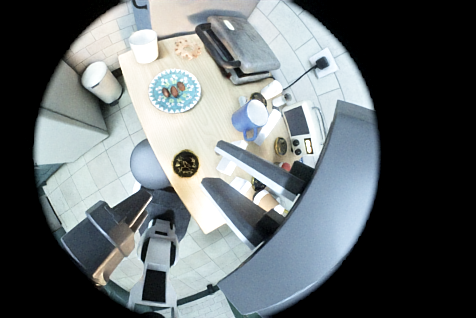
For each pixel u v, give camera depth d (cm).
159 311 76.7
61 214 63.4
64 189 68.0
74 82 42.7
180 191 31.6
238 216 5.4
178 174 30.1
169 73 28.6
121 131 89.5
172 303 17.9
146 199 13.8
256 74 32.9
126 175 91.1
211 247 113.3
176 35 31.3
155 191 80.7
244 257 127.1
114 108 86.5
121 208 10.8
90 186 79.5
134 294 16.2
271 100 40.5
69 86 37.5
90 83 49.4
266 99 39.4
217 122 34.3
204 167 33.4
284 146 40.4
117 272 79.6
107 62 61.2
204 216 33.4
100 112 77.3
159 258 34.0
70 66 37.5
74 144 53.1
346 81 16.6
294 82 32.0
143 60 26.1
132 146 92.8
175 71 28.9
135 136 93.4
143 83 28.2
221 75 34.7
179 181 31.5
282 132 41.9
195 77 30.3
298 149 37.6
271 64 27.3
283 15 19.2
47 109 21.6
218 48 29.9
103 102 82.6
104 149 84.8
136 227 14.0
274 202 30.0
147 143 56.2
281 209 27.6
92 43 36.8
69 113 37.3
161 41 28.7
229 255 120.2
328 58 17.5
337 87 20.5
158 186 57.7
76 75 44.8
